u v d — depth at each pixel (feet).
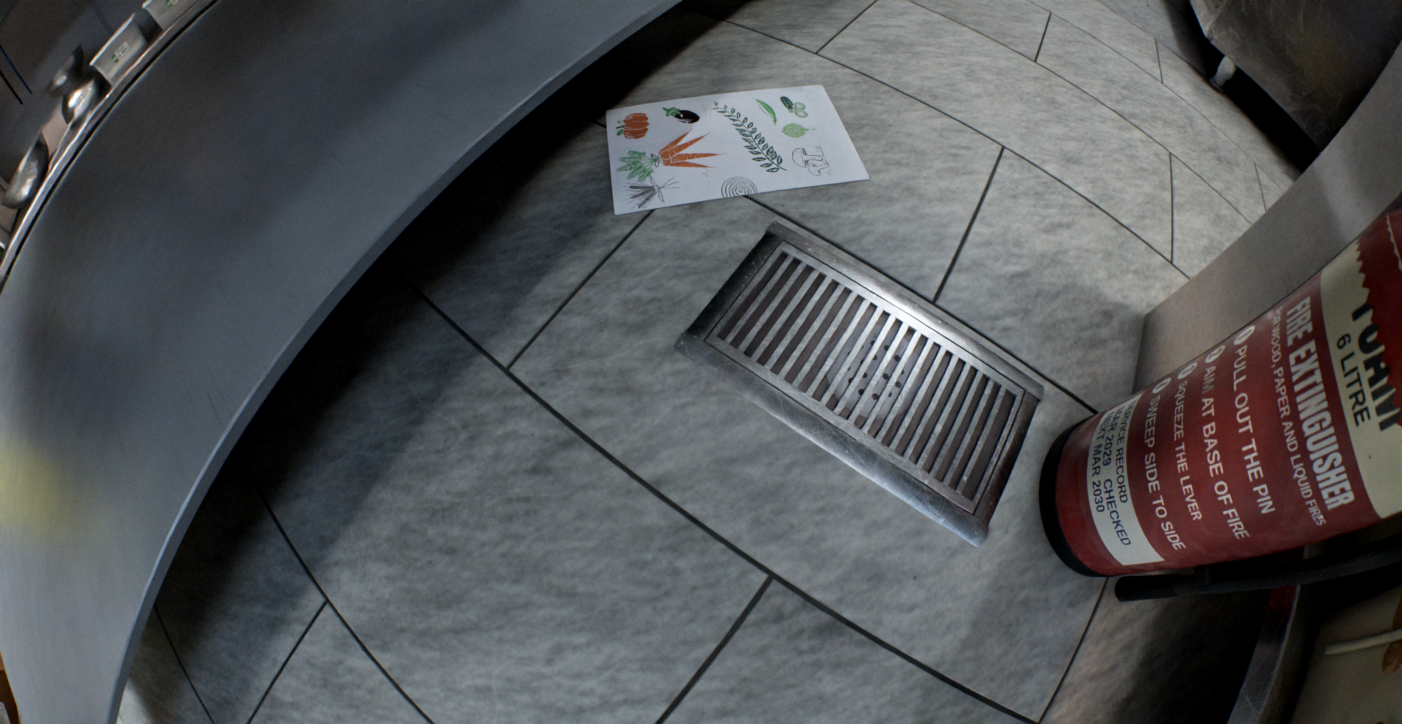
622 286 1.580
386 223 0.781
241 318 0.709
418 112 0.919
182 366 0.666
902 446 1.328
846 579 1.181
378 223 0.783
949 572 1.167
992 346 1.454
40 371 0.667
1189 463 0.676
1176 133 2.009
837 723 1.008
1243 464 0.530
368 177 0.840
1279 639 0.451
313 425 1.384
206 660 0.956
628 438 1.367
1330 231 0.523
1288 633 0.434
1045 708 0.954
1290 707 0.329
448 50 1.026
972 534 1.200
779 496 1.286
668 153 1.811
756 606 1.161
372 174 0.842
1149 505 0.785
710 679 1.079
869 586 1.168
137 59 2.293
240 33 1.419
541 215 1.721
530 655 1.103
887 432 1.348
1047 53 2.247
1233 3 1.677
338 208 0.809
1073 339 1.454
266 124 0.988
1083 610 1.067
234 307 0.721
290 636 1.061
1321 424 0.353
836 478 1.301
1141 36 2.559
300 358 1.497
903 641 1.095
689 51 2.141
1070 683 0.972
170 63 1.546
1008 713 0.967
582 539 1.245
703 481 1.310
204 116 1.097
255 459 1.322
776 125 1.877
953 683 1.032
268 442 1.352
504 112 0.892
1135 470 0.845
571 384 1.440
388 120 0.917
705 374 1.444
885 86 2.015
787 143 1.832
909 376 1.402
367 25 1.168
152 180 0.983
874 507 1.261
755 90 1.989
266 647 1.030
